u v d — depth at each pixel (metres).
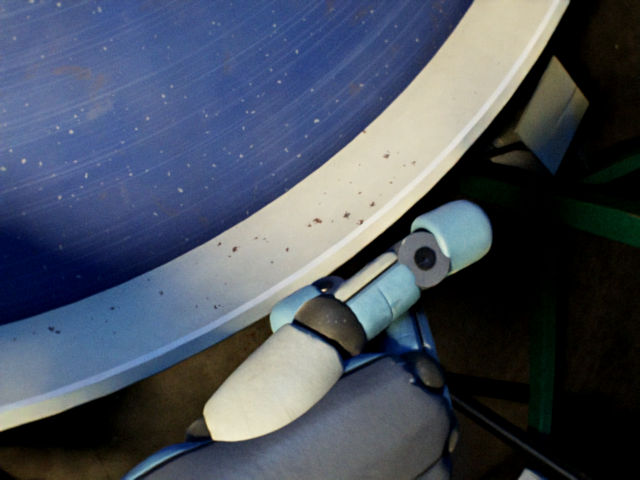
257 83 0.671
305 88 0.701
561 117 1.123
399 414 0.121
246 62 0.657
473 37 0.765
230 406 0.121
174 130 0.639
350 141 0.751
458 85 0.735
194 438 0.122
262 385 0.122
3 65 0.533
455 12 0.779
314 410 0.120
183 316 0.607
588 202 1.322
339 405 0.120
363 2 0.707
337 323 0.132
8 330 0.595
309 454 0.114
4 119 0.548
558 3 0.710
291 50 0.680
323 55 0.701
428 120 0.724
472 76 0.731
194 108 0.643
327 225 0.669
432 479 0.133
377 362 0.130
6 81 0.539
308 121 0.715
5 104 0.545
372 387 0.123
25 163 0.570
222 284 0.637
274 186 0.716
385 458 0.119
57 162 0.586
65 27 0.553
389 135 0.737
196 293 0.632
